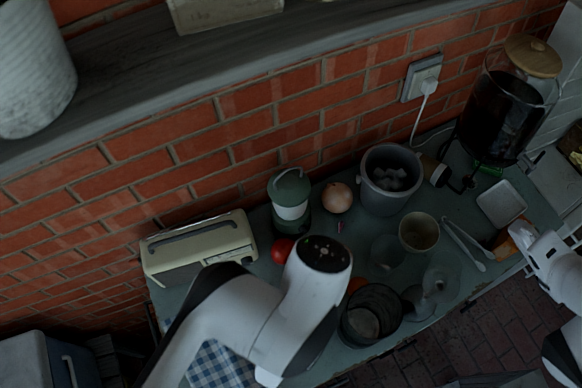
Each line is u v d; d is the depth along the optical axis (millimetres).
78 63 378
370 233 855
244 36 369
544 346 452
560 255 492
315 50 362
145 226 806
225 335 385
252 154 764
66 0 379
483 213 843
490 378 925
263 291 407
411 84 777
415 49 716
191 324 382
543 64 569
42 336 873
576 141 862
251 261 784
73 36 418
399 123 920
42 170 556
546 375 1188
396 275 784
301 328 368
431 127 1020
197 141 665
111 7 416
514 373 810
